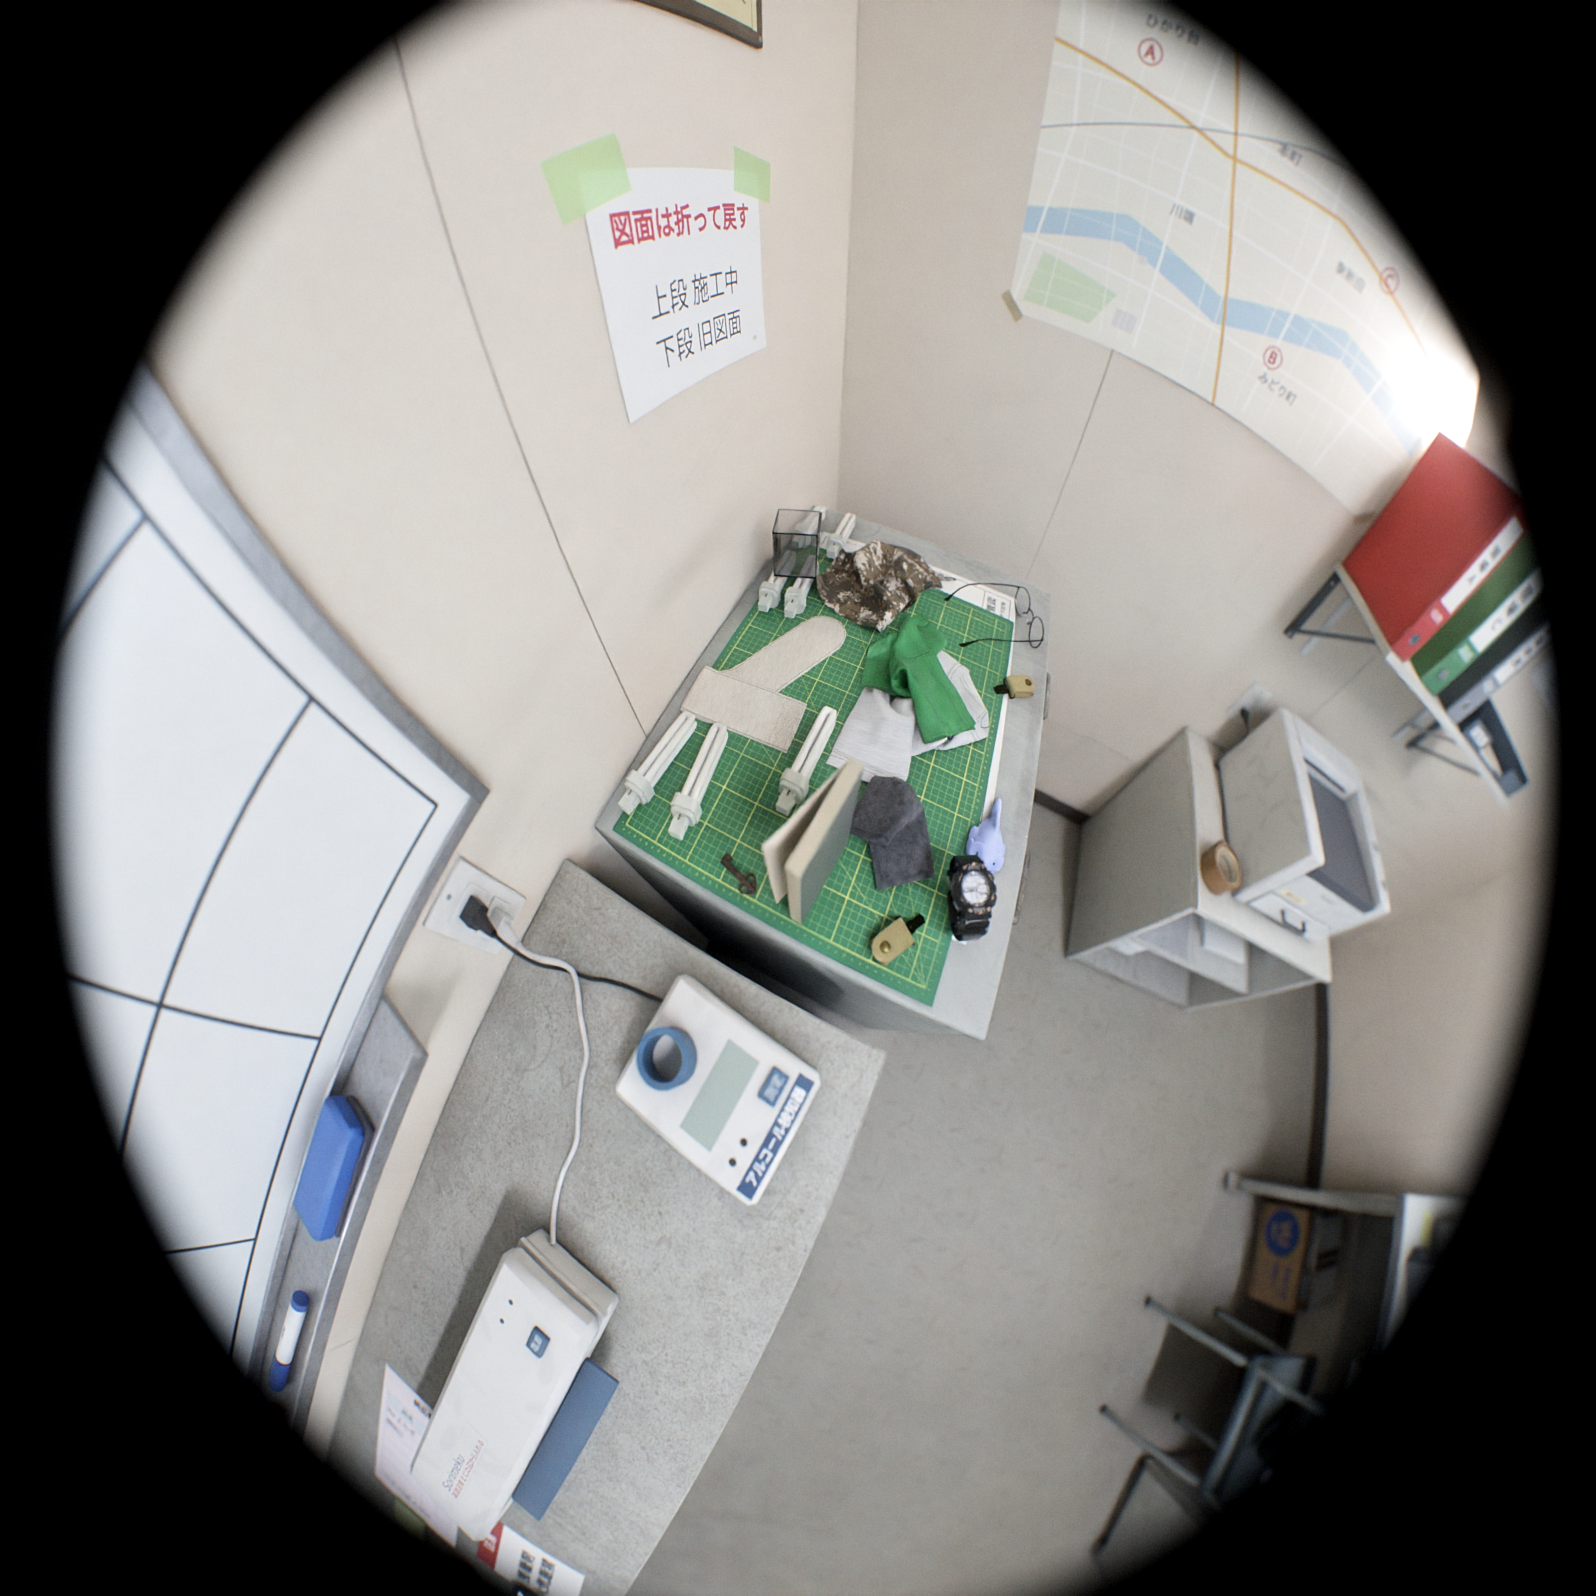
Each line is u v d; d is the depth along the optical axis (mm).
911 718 548
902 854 488
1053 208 343
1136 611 791
